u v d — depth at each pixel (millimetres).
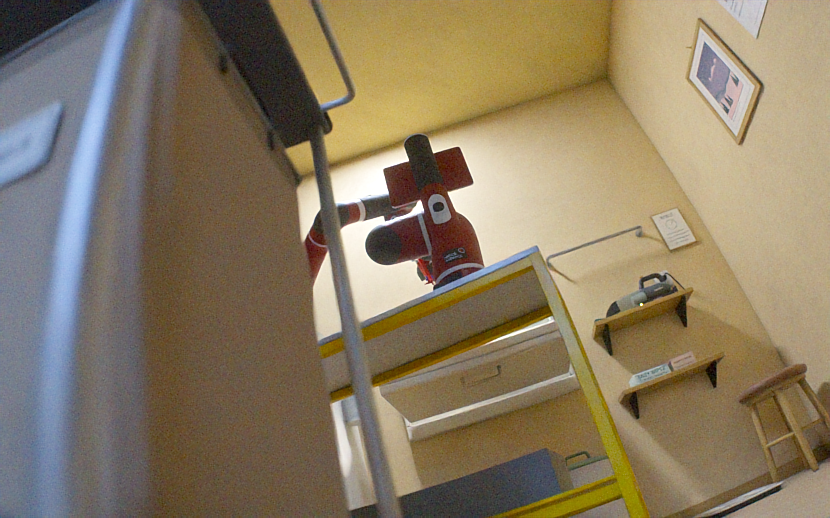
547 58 2941
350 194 3075
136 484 219
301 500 380
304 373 503
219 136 474
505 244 2704
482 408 2247
